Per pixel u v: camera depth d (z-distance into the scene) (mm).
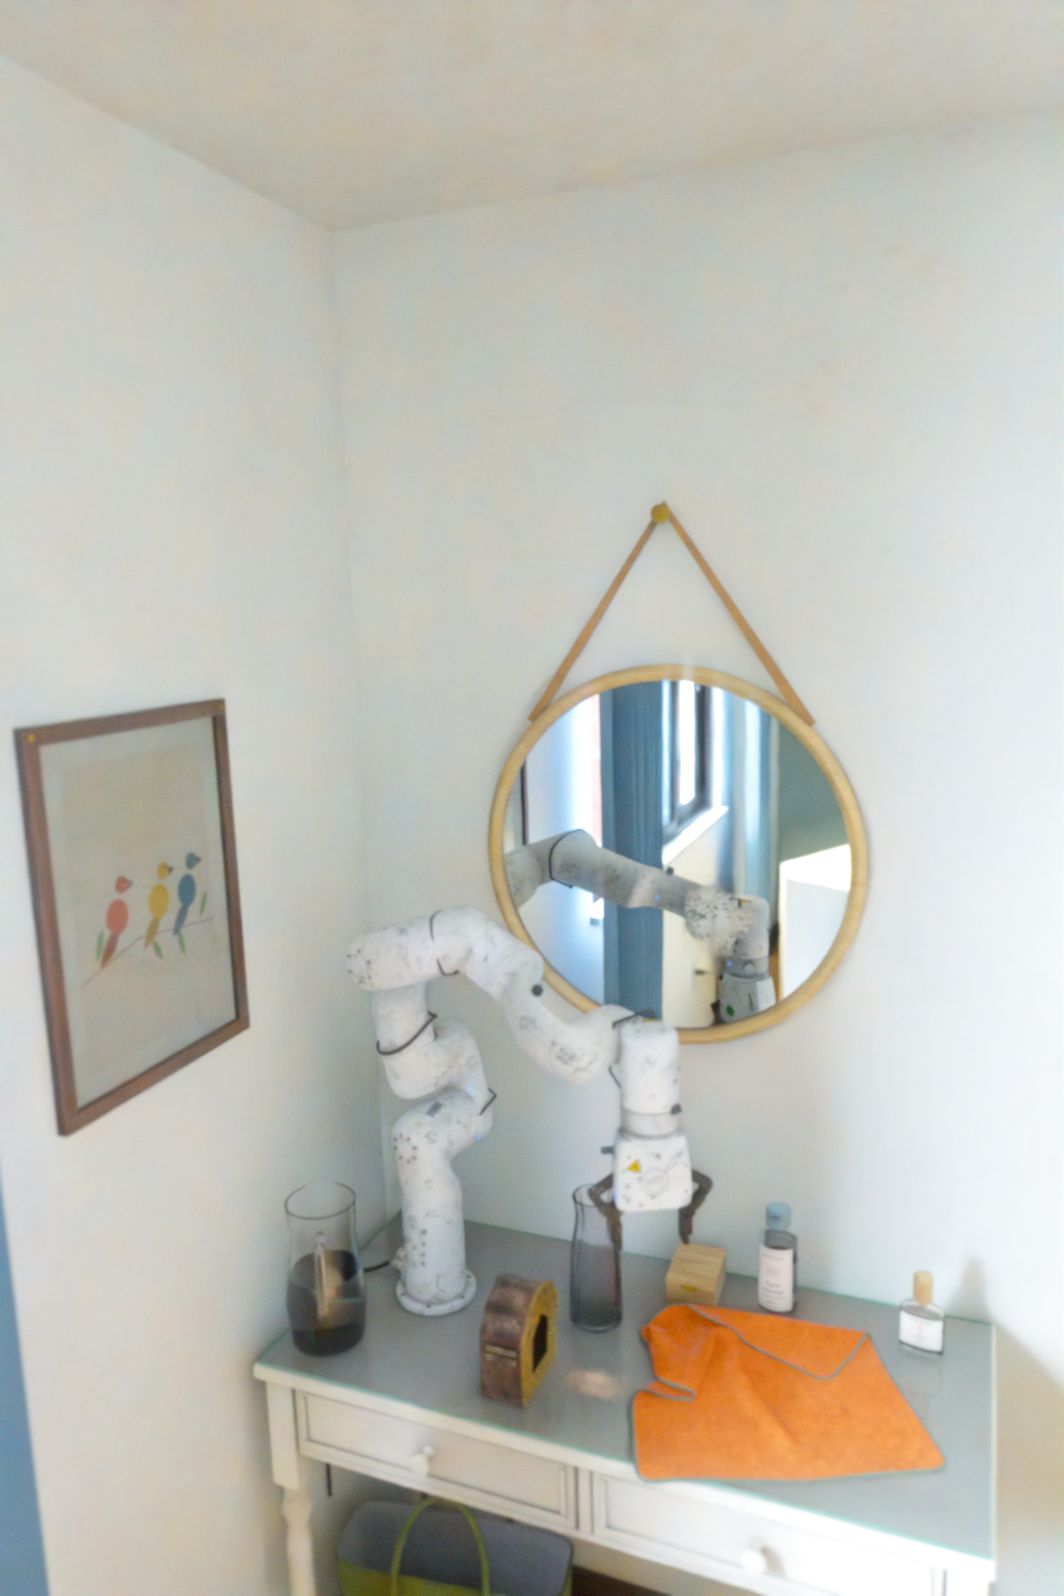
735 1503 1383
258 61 1217
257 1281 1719
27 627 1256
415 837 1927
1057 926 1569
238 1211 1667
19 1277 1284
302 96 1305
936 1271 1721
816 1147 1758
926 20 1171
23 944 1270
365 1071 2000
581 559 1731
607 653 1742
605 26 1164
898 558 1562
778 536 1616
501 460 1751
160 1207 1504
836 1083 1727
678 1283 1732
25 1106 1282
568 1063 1441
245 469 1609
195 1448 1595
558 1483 1504
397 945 1574
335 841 1875
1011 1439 1724
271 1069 1730
